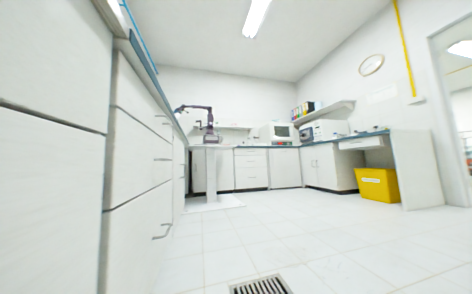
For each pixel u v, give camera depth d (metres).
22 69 0.121
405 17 1.562
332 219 1.074
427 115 1.424
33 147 0.128
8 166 0.111
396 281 0.518
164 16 1.773
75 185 0.170
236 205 1.470
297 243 0.776
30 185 0.125
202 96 2.739
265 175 2.217
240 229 0.961
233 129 2.797
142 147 0.373
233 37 2.100
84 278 0.181
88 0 0.196
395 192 1.410
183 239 0.855
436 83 1.364
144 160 0.384
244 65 2.713
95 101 0.206
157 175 0.499
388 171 1.406
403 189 1.199
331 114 2.454
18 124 0.118
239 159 2.144
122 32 0.249
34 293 0.127
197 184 1.947
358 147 1.660
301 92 3.160
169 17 1.787
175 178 0.864
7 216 0.110
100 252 0.227
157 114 0.513
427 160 1.330
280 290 0.497
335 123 2.076
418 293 0.469
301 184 2.351
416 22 1.485
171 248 0.767
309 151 2.214
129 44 0.270
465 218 1.018
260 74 3.007
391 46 1.679
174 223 0.803
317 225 0.983
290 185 2.297
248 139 2.361
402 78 1.594
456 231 0.847
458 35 2.191
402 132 1.290
